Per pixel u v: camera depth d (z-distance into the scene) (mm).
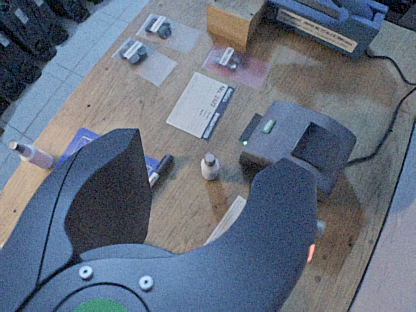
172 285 68
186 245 544
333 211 562
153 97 647
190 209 565
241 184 581
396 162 594
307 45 691
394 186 577
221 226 552
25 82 1605
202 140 613
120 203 125
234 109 636
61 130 623
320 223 94
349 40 626
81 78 1658
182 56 682
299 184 106
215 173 534
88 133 616
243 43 682
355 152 602
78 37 1760
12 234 77
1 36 1375
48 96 1623
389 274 458
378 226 551
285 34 702
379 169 589
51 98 1620
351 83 656
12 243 75
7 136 1545
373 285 485
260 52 685
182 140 613
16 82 1605
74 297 65
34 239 77
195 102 640
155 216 561
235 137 614
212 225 555
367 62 676
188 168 593
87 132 617
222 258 74
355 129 619
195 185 581
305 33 681
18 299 63
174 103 642
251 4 634
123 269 71
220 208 565
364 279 524
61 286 66
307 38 698
